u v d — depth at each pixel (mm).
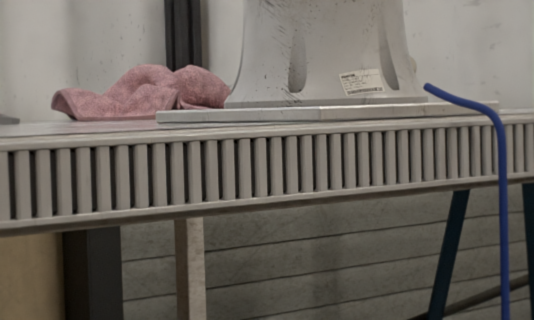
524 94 1415
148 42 1846
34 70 1735
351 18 904
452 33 1510
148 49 1846
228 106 941
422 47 1550
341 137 791
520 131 906
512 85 1434
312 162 775
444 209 3006
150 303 2451
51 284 2401
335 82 894
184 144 711
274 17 915
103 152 671
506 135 897
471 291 3075
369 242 2841
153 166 695
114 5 1821
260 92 911
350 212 2801
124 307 2411
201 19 1892
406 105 887
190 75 1420
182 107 1387
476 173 874
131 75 1468
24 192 640
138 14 1837
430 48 1546
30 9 1732
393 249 2893
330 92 890
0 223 630
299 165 768
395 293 2906
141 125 918
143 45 1841
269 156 752
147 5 1844
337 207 2775
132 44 1834
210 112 923
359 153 800
